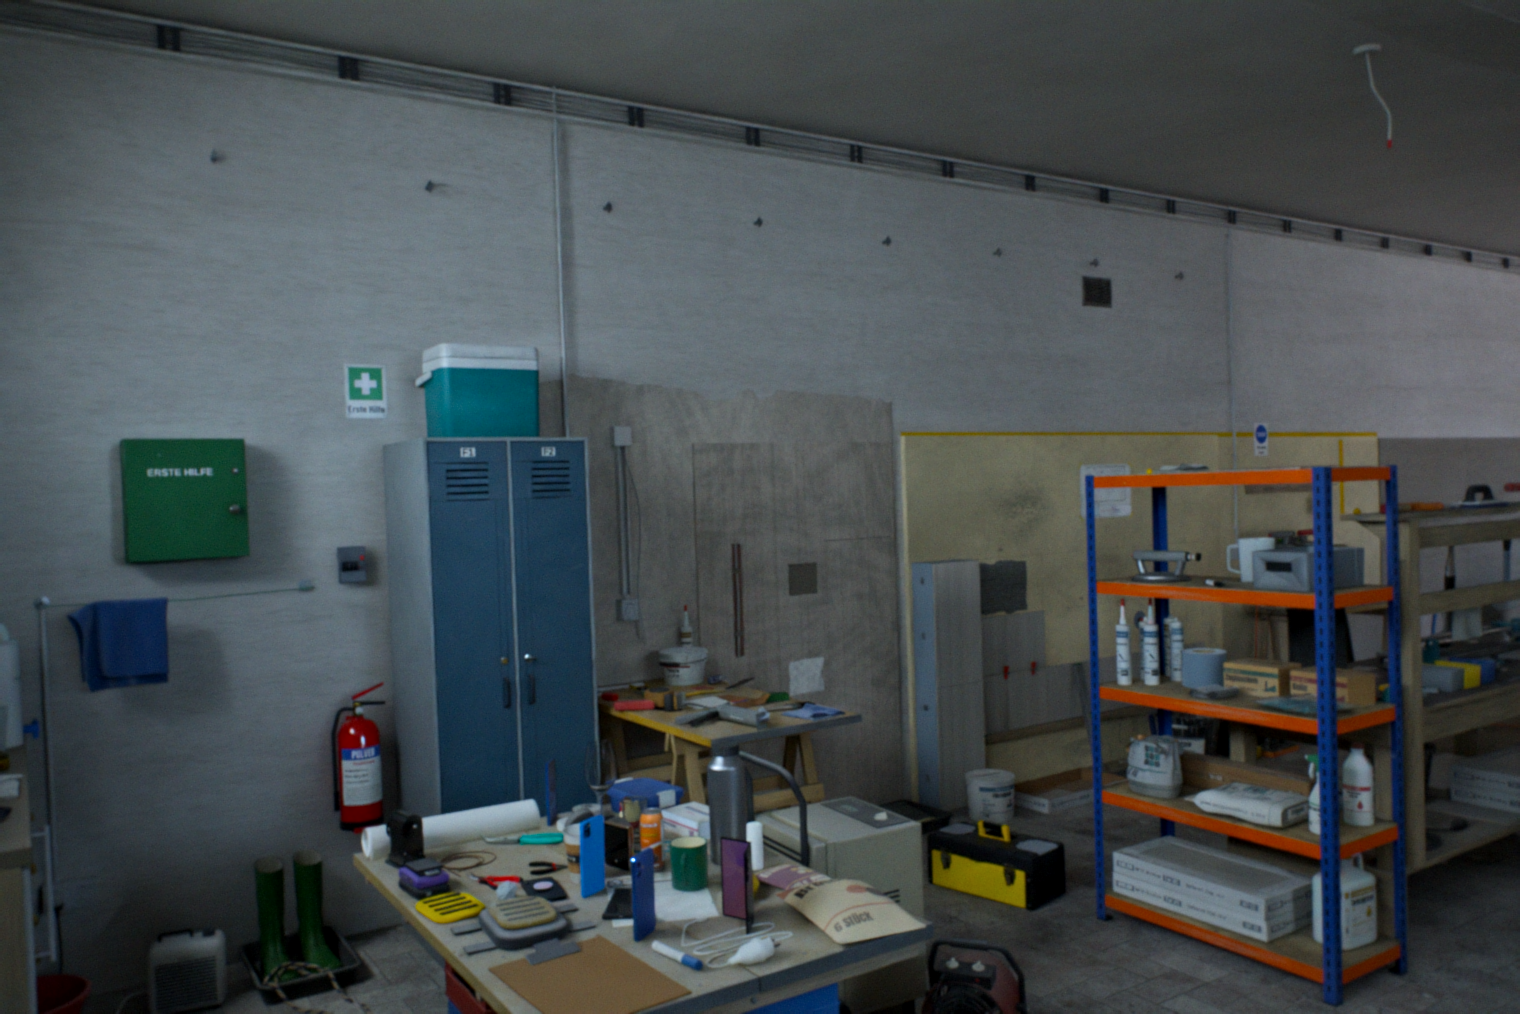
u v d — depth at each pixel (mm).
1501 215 7595
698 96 4806
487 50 4239
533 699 4031
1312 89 4973
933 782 5583
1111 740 6461
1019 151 5759
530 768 4062
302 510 4125
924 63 4515
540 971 2048
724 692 4503
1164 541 4317
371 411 4254
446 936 2236
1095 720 4118
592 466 4745
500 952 2149
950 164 5769
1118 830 5183
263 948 3871
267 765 4062
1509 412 9078
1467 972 3607
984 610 5915
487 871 2619
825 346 5401
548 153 4639
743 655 5150
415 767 4078
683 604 4982
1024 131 5433
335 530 4188
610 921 2287
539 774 4080
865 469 5510
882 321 5590
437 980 3804
